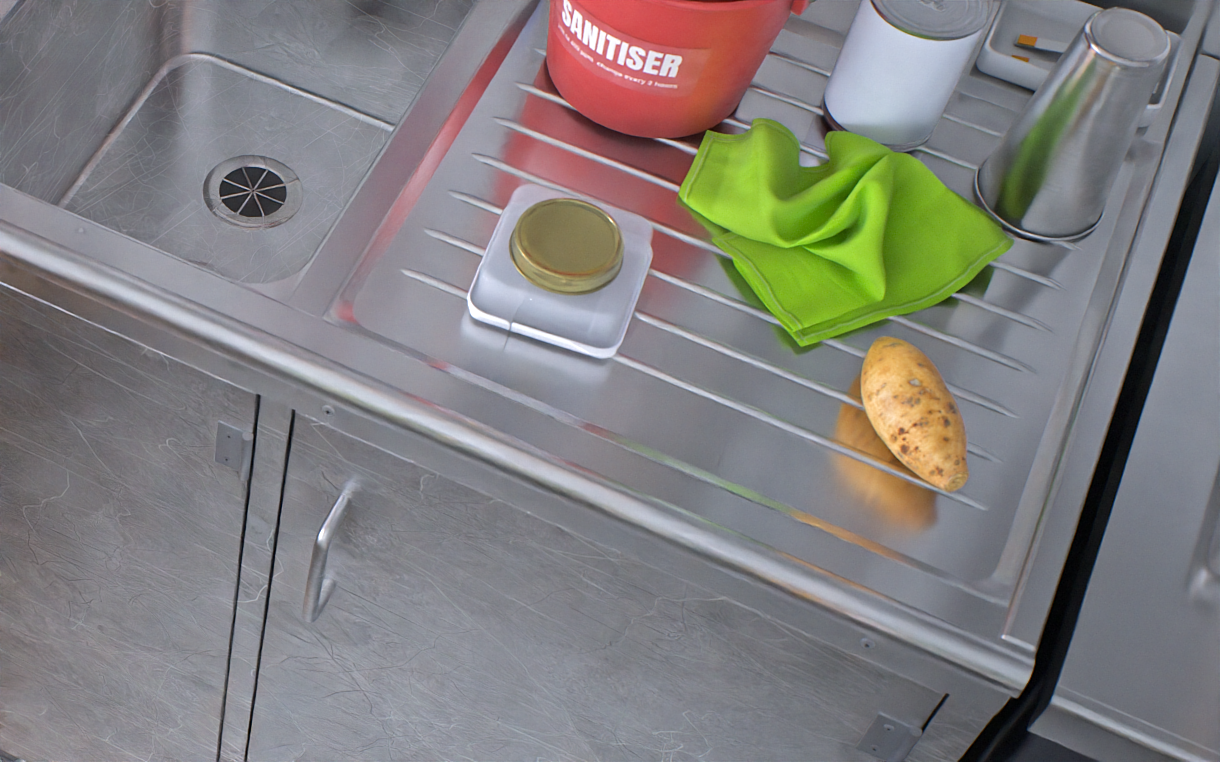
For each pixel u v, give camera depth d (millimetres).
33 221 1362
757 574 1208
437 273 1347
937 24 1331
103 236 1355
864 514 1240
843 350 1313
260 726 1705
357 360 1297
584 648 1380
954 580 1208
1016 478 1256
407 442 1302
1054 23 1480
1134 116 1292
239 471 1418
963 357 1311
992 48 1464
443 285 1338
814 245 1345
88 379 1438
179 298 1318
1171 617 1193
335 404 1295
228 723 1730
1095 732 1160
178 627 1647
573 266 1281
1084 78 1280
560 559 1318
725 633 1289
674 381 1295
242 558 1517
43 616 1754
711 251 1361
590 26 1353
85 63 1639
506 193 1389
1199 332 1318
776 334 1320
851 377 1301
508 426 1268
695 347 1313
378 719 1595
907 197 1354
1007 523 1237
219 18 1769
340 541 1432
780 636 1263
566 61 1405
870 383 1253
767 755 1366
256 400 1356
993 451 1268
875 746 1294
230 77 1794
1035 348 1316
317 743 1676
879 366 1252
